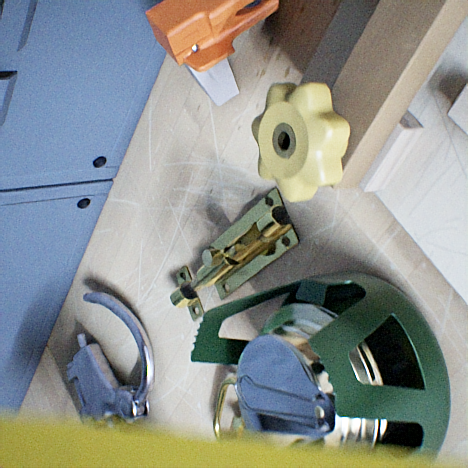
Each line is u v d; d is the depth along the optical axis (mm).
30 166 490
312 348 307
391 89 292
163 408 531
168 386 523
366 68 299
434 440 336
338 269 388
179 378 511
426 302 349
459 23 280
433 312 346
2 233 525
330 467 51
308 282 353
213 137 451
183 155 476
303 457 52
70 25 424
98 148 507
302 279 373
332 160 295
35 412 699
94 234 575
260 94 416
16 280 571
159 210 504
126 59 461
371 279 354
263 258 428
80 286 602
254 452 52
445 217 312
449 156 307
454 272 313
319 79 356
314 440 329
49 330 643
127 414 540
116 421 585
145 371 521
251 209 431
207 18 378
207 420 492
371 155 316
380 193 337
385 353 337
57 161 498
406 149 319
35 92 447
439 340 346
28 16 402
